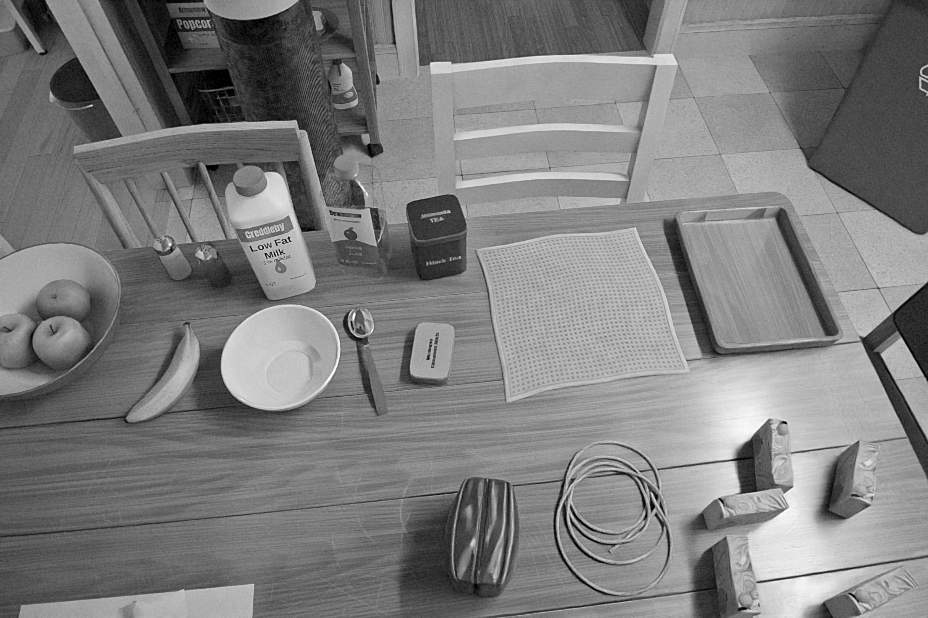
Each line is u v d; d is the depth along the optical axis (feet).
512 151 3.916
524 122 7.748
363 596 2.626
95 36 5.549
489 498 2.562
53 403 3.103
